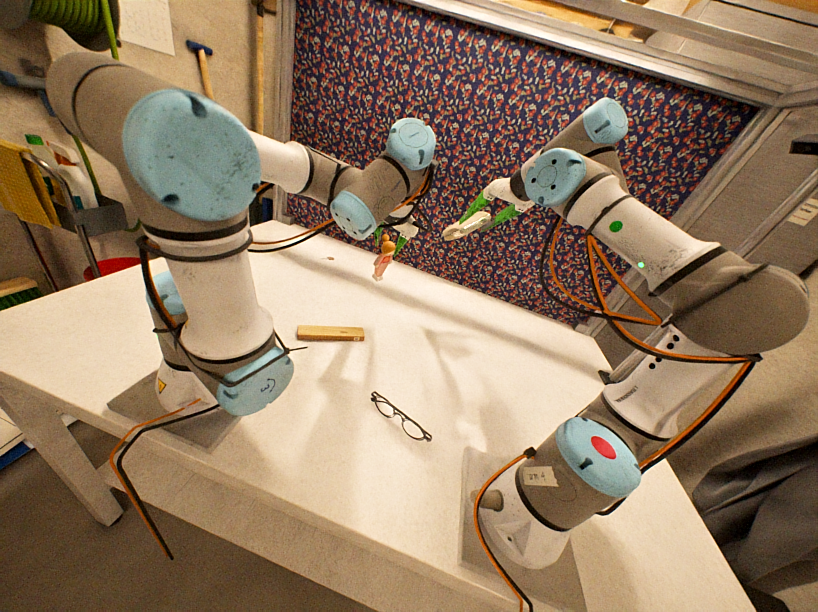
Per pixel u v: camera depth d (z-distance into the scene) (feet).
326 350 2.126
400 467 1.552
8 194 2.928
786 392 3.555
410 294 3.187
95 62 0.638
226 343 0.927
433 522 1.375
